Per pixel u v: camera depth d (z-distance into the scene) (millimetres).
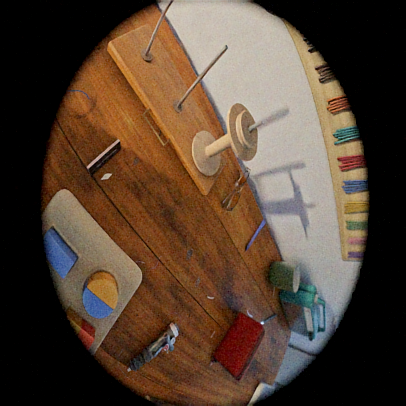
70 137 201
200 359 329
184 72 345
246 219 465
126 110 259
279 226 534
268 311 528
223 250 395
